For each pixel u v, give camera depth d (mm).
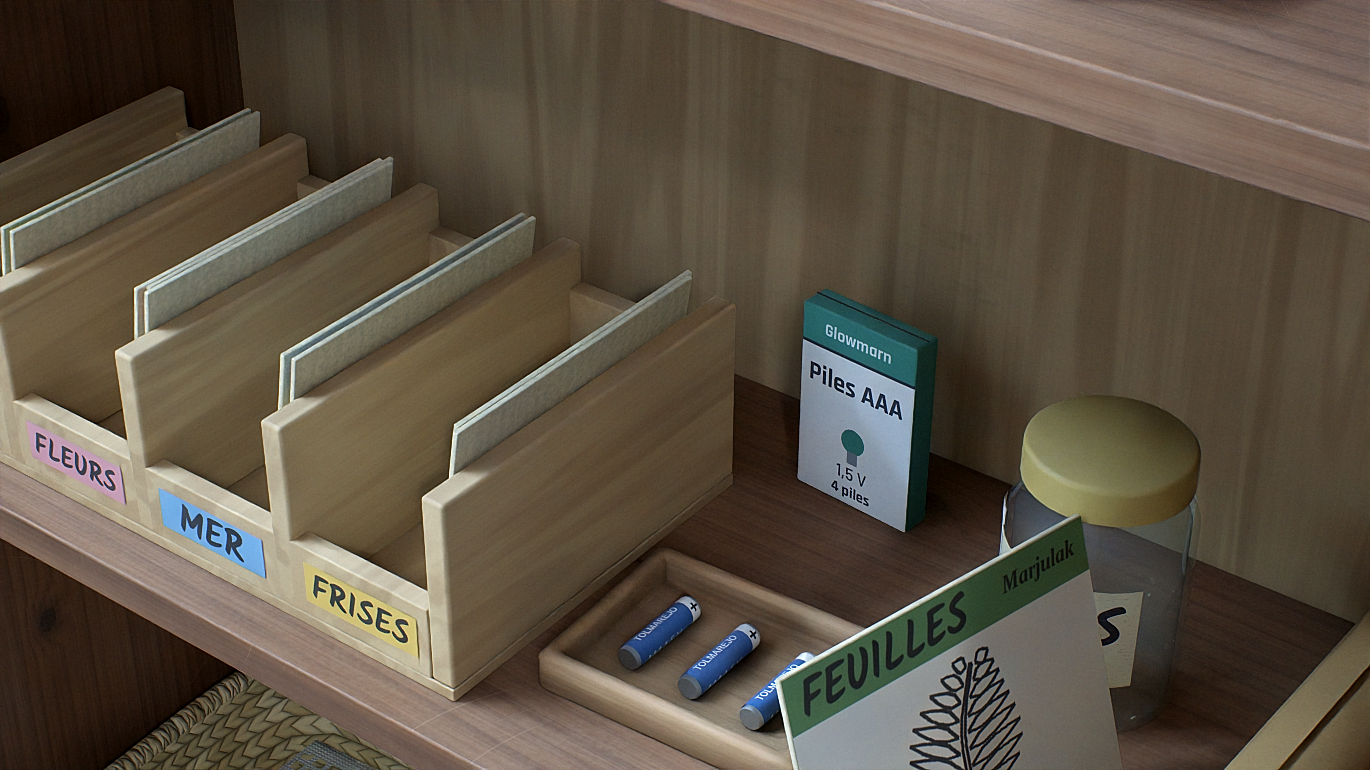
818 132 1041
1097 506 861
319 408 940
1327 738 834
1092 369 1005
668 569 987
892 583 999
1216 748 911
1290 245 918
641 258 1145
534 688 940
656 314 978
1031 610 853
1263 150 573
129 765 1345
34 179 1121
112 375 1084
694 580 981
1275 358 945
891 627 811
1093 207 968
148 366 977
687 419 1007
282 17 1232
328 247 1047
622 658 940
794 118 1046
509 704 931
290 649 960
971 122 987
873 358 997
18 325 1027
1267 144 571
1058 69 599
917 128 1006
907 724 822
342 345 954
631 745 911
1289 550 983
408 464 1001
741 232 1096
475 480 895
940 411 1069
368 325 963
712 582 975
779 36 650
